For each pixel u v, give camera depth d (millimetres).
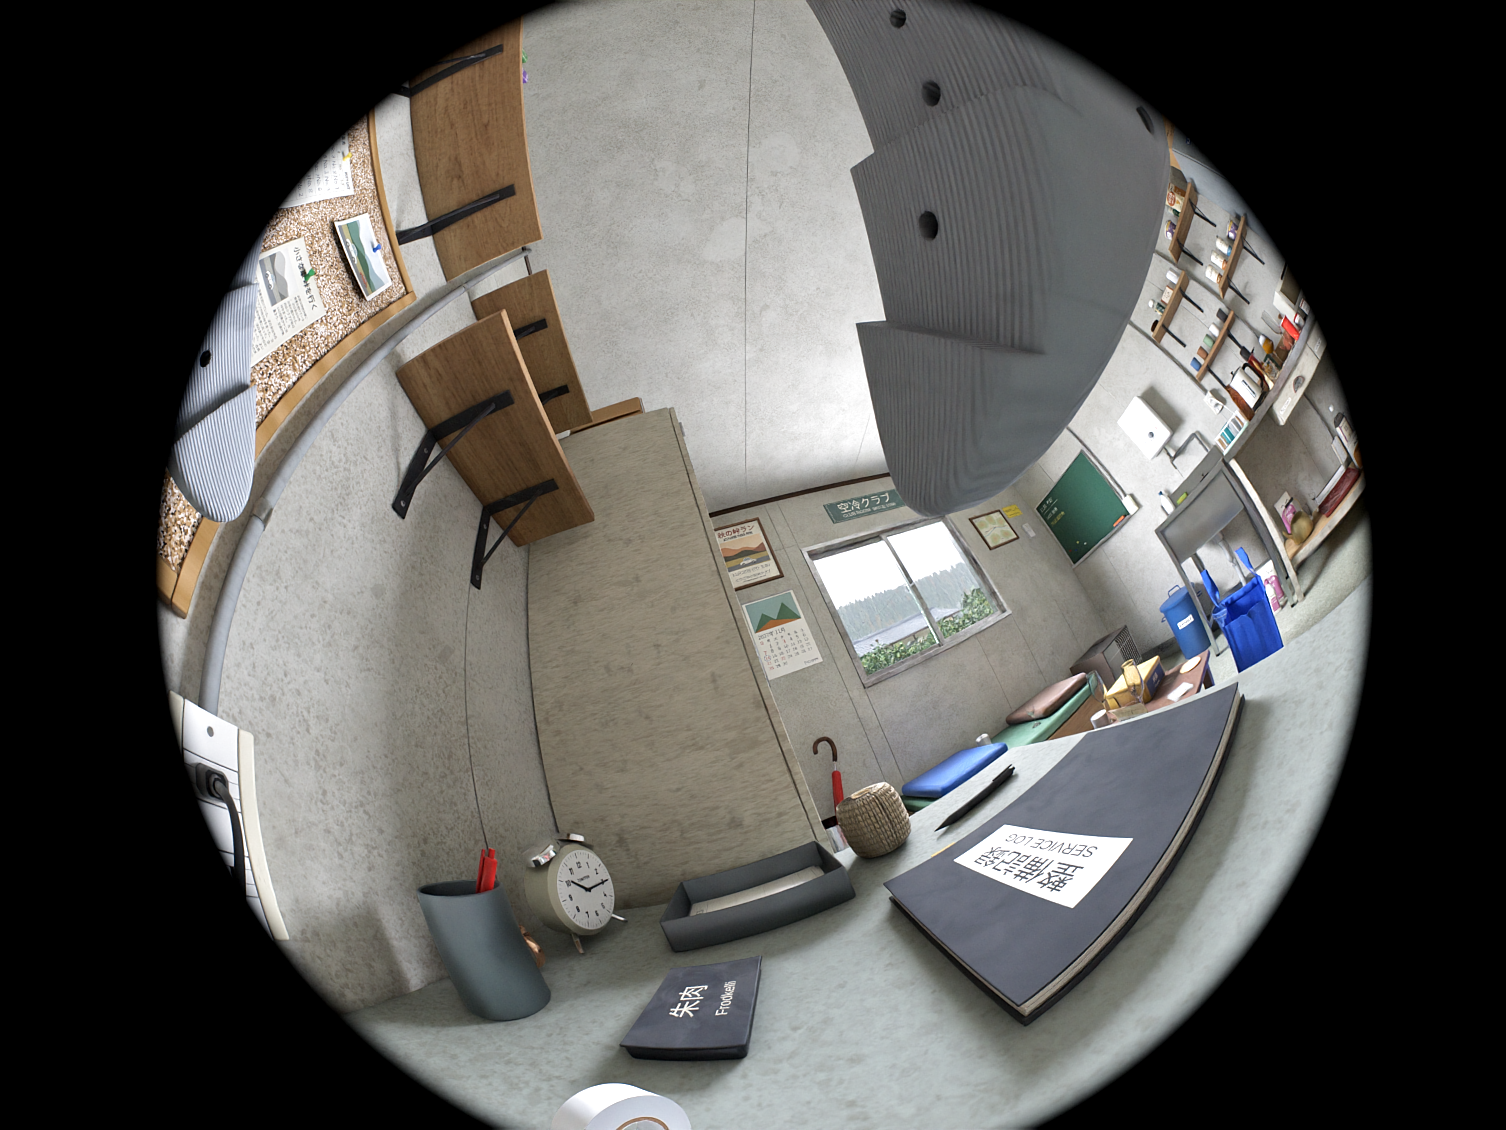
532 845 220
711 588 599
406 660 229
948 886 146
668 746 466
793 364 1475
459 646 335
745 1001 91
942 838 251
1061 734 1086
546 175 420
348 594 161
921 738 1557
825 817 1370
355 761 117
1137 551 1491
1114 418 1385
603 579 600
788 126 482
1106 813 106
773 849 396
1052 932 57
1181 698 472
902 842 279
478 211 208
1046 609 1945
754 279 1053
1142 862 52
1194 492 769
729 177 649
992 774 345
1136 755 130
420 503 296
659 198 658
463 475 402
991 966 60
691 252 883
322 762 80
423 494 303
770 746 474
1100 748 183
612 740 463
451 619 332
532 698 489
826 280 1121
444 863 158
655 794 429
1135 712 486
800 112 427
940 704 1645
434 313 260
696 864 379
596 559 621
